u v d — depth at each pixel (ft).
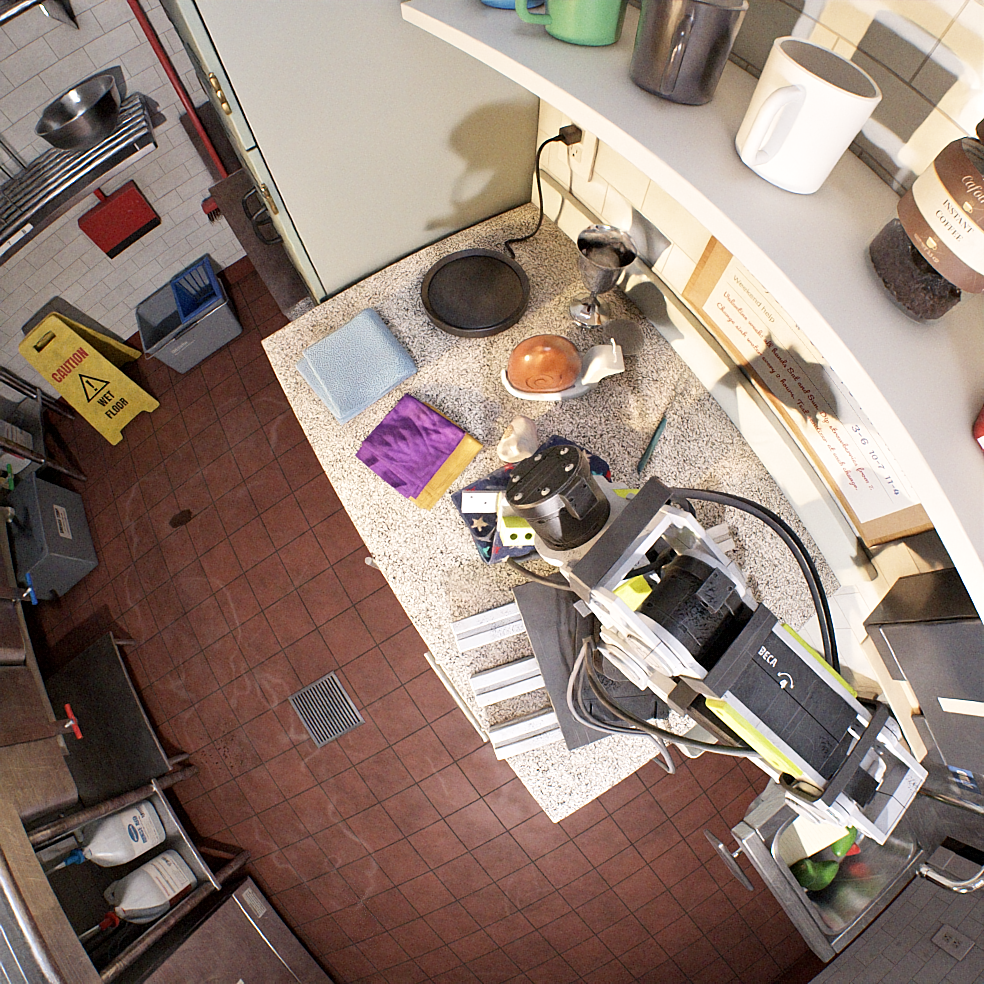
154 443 5.475
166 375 5.749
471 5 1.189
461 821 4.363
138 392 5.255
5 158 2.569
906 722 1.538
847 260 0.854
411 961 3.813
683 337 2.341
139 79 2.894
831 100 0.630
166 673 4.698
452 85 1.759
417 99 1.745
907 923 3.126
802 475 2.054
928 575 1.532
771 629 0.911
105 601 4.898
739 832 1.980
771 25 0.911
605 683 1.863
